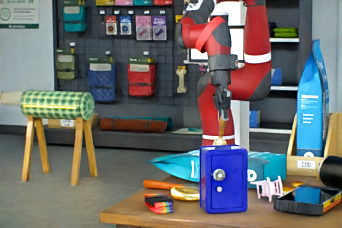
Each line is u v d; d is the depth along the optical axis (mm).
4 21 8548
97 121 8081
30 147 6336
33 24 8432
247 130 4127
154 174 6544
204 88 3476
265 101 7635
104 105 8224
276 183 2510
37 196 5802
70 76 8085
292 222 2242
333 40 7382
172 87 7946
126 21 7837
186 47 3025
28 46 8487
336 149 3025
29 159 6329
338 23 7301
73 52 8045
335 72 7408
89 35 8195
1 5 8539
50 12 8354
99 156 7356
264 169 2629
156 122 7565
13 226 5005
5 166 6916
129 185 6143
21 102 6338
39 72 8476
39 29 8420
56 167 6858
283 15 7486
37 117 6358
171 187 2639
